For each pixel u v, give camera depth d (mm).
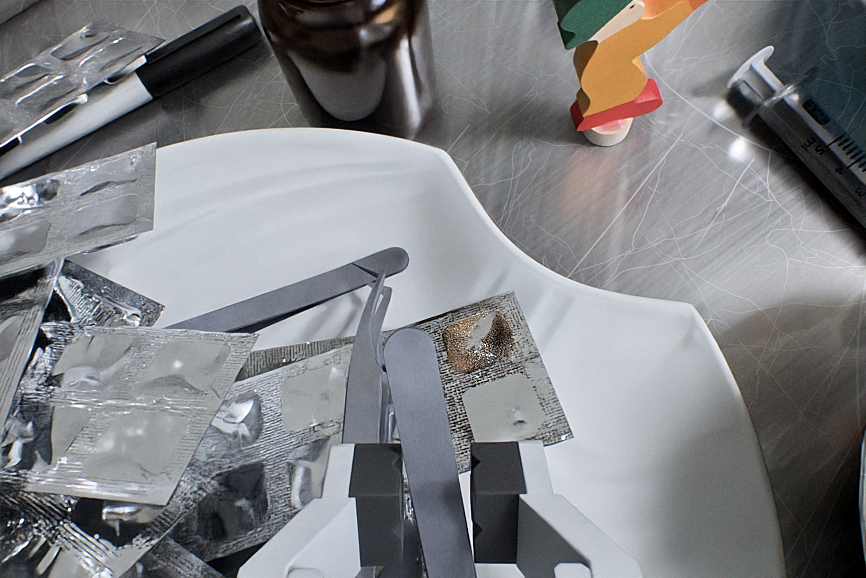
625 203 258
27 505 170
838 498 228
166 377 187
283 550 131
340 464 151
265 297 237
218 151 244
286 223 250
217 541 193
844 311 243
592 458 225
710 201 256
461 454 192
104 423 177
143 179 225
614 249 254
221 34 272
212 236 252
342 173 245
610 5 196
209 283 251
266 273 250
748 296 246
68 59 272
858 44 268
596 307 221
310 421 210
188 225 250
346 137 240
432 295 241
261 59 284
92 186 229
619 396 224
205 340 195
